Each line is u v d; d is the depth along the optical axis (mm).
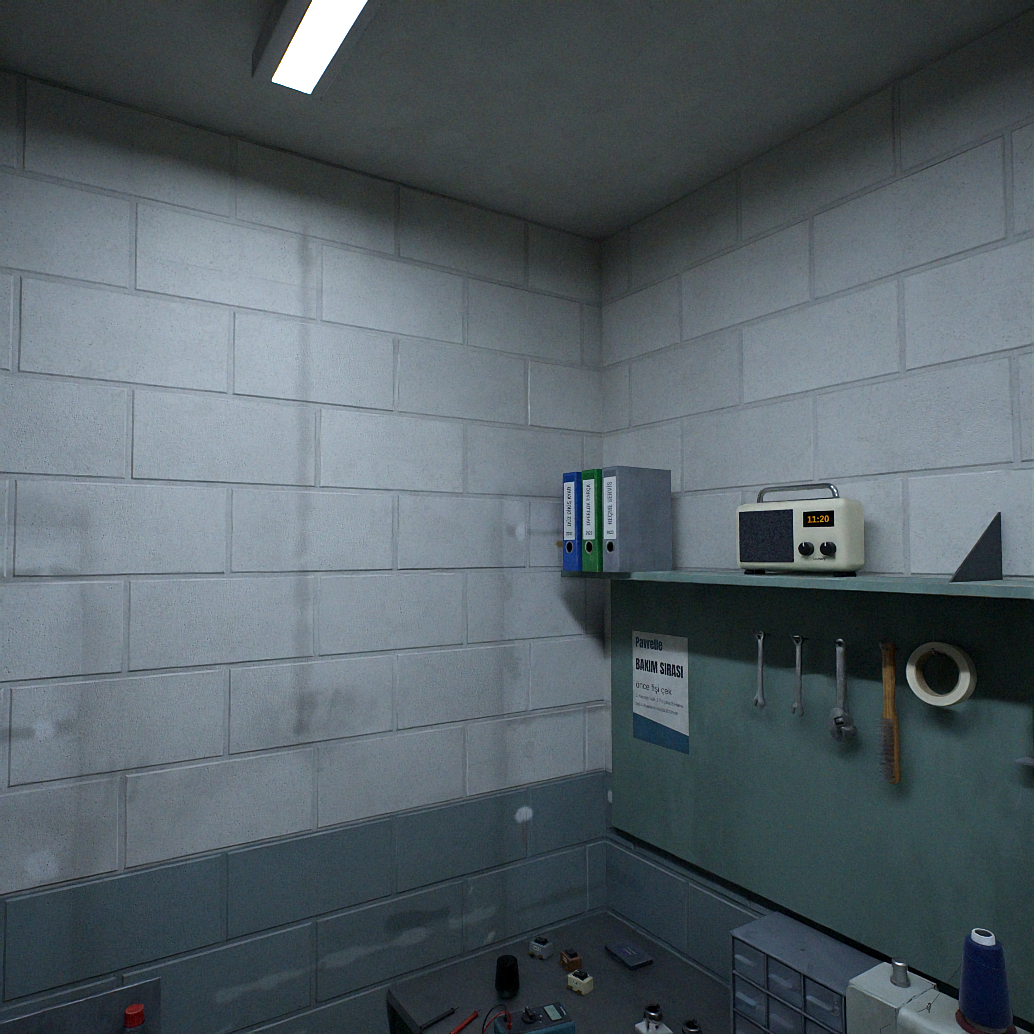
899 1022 991
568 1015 1632
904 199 1480
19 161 1468
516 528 2074
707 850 1844
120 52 1413
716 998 1752
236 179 1693
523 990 1787
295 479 1742
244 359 1688
